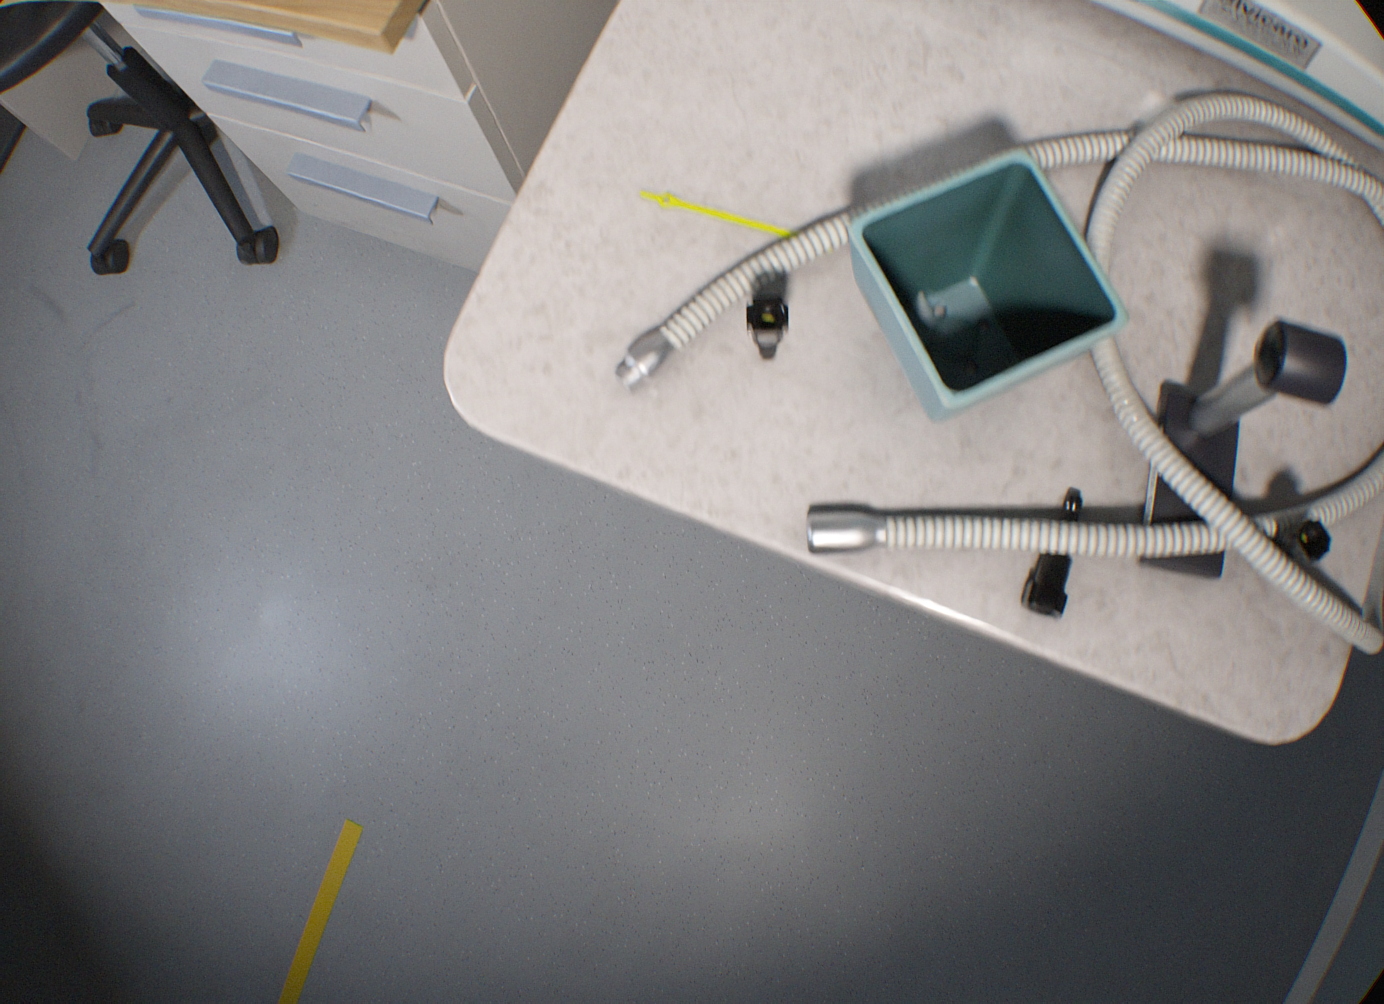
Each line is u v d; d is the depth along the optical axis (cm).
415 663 128.0
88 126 143.9
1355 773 115.4
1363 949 97.4
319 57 77.5
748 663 124.7
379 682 127.9
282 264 138.2
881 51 52.0
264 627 130.3
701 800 122.6
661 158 52.0
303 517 132.1
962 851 119.1
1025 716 121.0
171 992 123.5
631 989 119.6
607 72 53.0
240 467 134.0
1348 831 114.2
